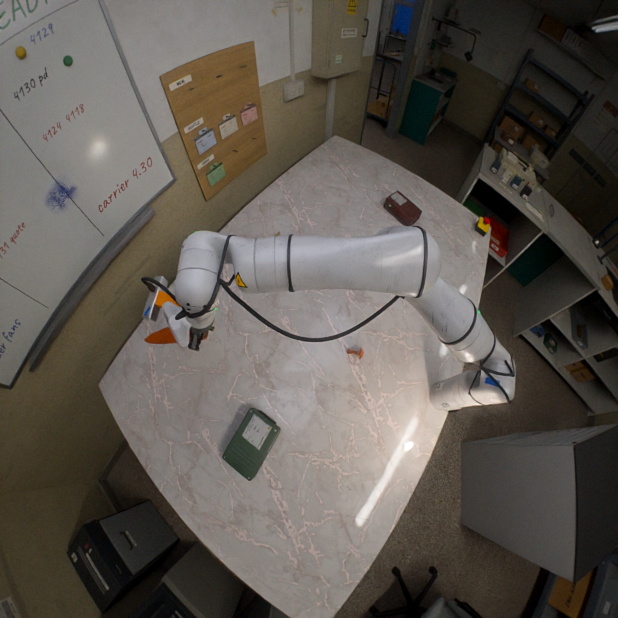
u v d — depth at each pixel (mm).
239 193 1176
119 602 505
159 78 483
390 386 693
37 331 472
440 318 344
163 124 602
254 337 750
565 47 1023
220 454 599
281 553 487
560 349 1413
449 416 1386
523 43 1486
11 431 415
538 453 663
